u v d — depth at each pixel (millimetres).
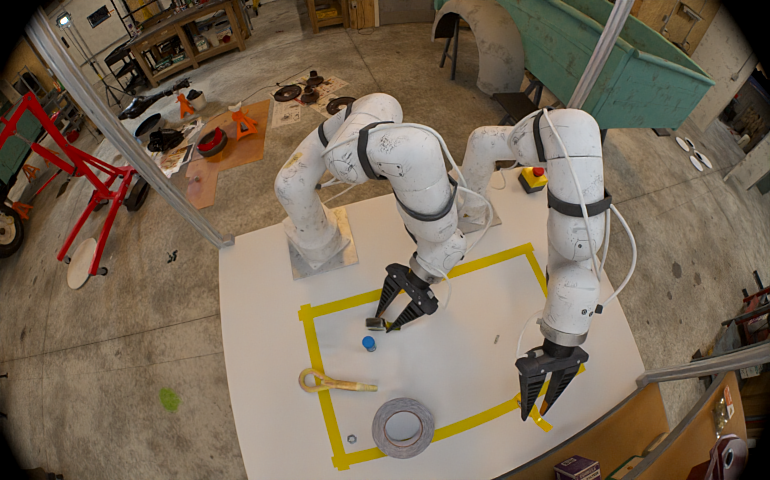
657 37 1038
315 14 2946
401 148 301
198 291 1557
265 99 2445
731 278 1417
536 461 705
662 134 1407
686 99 948
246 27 3461
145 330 1431
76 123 2723
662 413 695
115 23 3210
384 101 376
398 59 2714
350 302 675
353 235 756
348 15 3087
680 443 357
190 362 1355
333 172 367
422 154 302
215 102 2529
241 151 2095
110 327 1426
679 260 1544
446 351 616
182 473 1046
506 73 1396
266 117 2288
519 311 649
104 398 1190
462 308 660
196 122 2383
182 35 2556
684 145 2259
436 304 548
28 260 1720
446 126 2143
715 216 1749
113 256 1694
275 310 668
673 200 1827
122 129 340
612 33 381
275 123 2238
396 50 2834
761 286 1287
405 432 537
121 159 2268
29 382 1113
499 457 496
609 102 941
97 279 1600
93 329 1409
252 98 2479
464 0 1331
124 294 1544
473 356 607
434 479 484
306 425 545
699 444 337
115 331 1415
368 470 499
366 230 762
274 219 1775
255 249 746
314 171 512
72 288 1533
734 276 1422
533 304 655
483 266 707
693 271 1490
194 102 2365
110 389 1225
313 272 702
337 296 682
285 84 2555
